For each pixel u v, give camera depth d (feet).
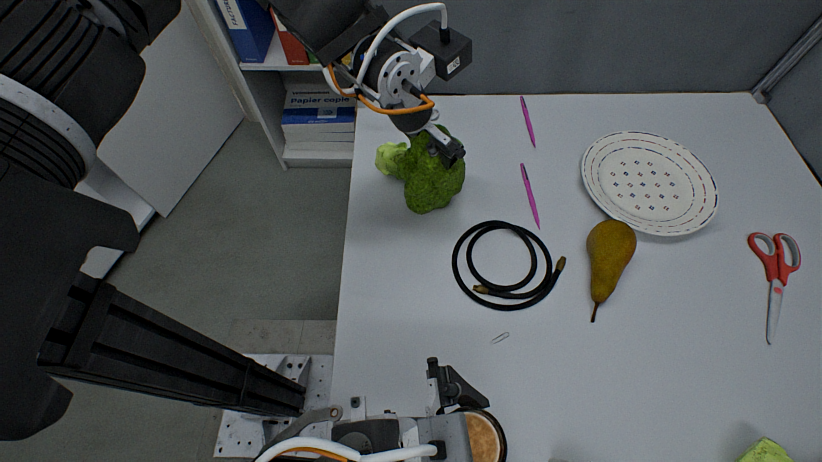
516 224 2.176
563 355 1.810
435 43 1.455
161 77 4.529
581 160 2.413
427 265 2.048
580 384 1.745
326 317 4.500
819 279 2.001
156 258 4.897
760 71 2.593
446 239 2.128
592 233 1.960
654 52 2.460
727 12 2.242
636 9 2.216
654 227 2.075
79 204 0.777
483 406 1.448
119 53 0.875
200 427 3.922
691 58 2.507
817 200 2.253
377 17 1.261
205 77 5.156
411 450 0.774
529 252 2.086
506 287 1.949
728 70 2.591
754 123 2.571
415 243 2.116
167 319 1.173
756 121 2.580
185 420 3.955
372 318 1.903
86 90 0.810
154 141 4.674
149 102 4.469
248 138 5.939
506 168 2.382
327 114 5.074
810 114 2.385
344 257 2.074
